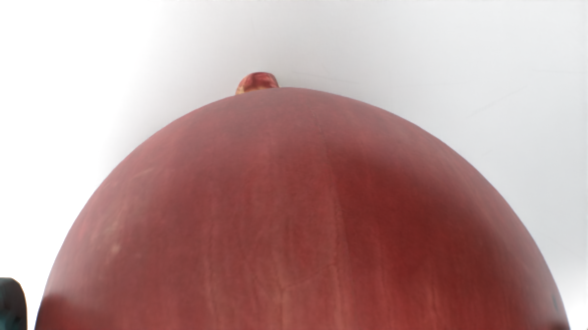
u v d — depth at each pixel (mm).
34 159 143
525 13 137
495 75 138
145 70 141
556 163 138
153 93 141
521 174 139
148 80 141
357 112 93
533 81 138
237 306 72
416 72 139
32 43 142
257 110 92
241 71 140
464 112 139
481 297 76
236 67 140
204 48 140
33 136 143
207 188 81
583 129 138
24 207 143
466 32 138
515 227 89
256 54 140
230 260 74
